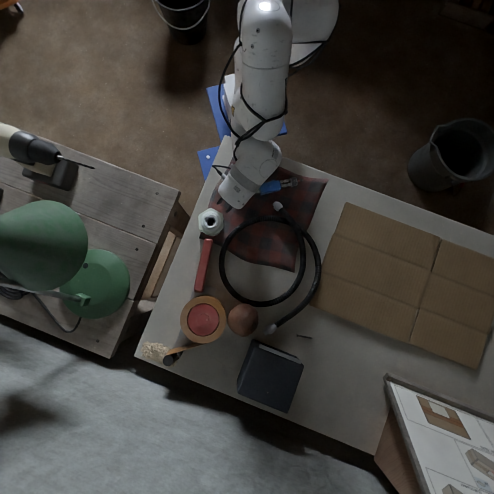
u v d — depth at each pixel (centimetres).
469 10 155.8
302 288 71.2
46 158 51.9
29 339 67.6
